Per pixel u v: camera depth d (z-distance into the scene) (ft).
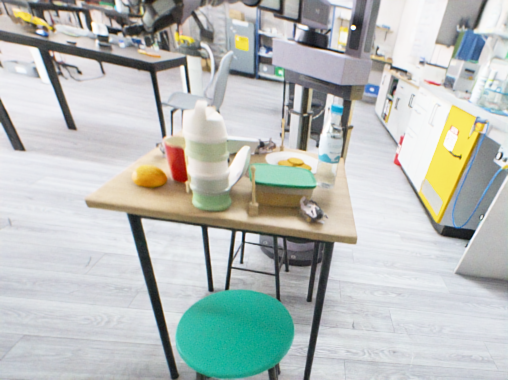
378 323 5.129
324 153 2.698
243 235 5.132
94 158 7.756
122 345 3.916
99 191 2.126
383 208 8.826
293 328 2.756
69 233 5.376
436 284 6.354
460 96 7.591
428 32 15.611
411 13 19.086
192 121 1.826
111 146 8.510
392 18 21.313
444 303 5.906
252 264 5.693
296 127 5.279
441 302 5.912
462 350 5.021
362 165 11.523
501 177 7.136
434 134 8.748
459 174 7.051
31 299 4.183
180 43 11.902
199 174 2.020
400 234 7.777
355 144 13.650
